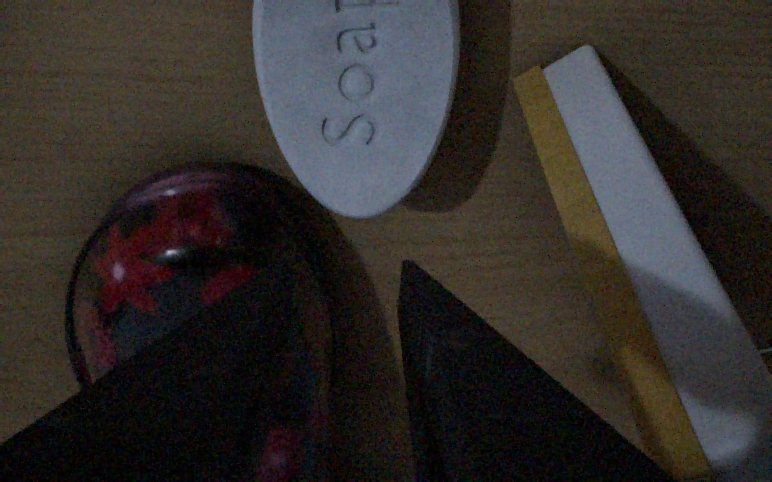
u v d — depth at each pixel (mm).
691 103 239
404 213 264
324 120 206
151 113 231
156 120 233
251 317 94
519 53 224
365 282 286
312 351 258
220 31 214
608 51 225
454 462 79
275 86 198
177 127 235
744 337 139
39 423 72
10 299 282
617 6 216
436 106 204
